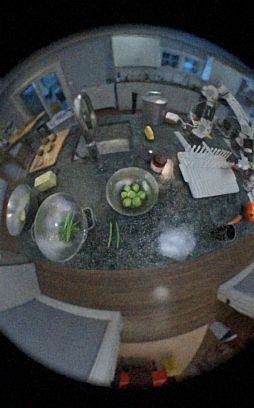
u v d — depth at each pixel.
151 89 1.485
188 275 1.112
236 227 0.398
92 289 1.087
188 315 0.888
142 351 0.608
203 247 0.386
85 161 0.521
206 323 0.746
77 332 0.458
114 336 0.496
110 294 1.071
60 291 1.042
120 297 1.058
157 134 0.573
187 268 1.143
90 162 0.517
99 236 0.413
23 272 0.831
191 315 0.880
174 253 0.387
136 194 0.435
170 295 1.041
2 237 1.234
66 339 0.290
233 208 0.429
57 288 1.054
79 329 0.519
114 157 0.520
